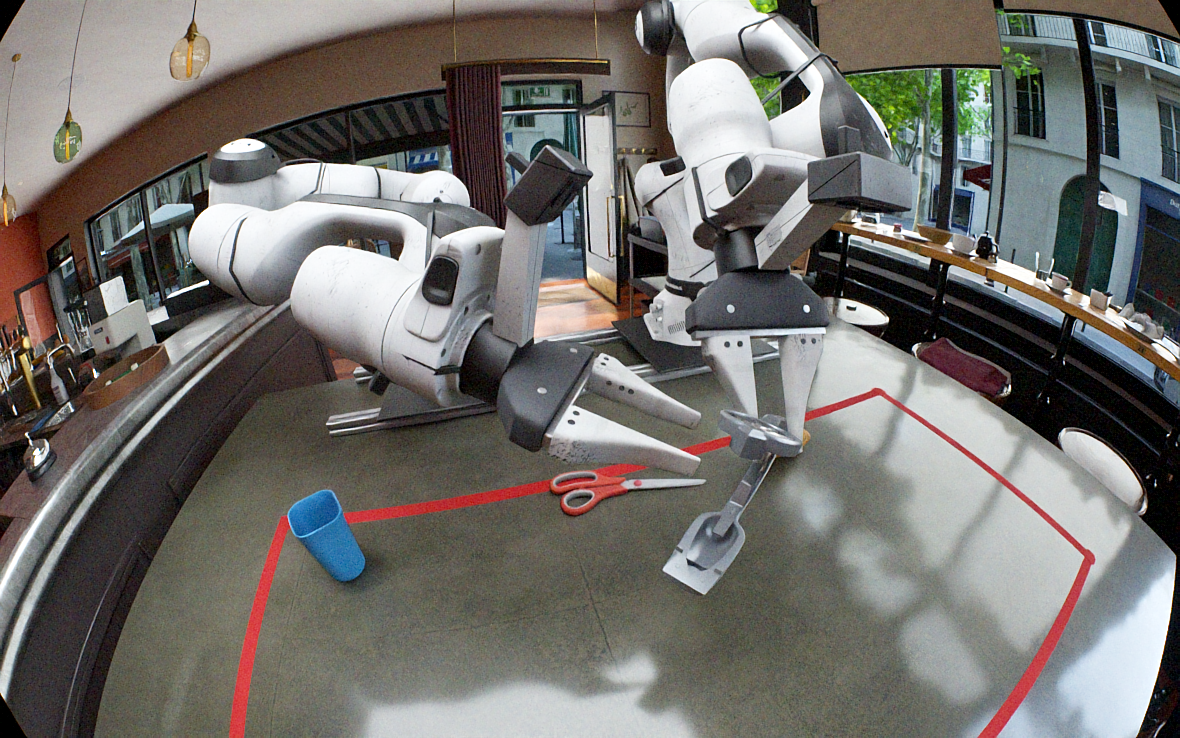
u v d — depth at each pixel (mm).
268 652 263
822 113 256
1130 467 331
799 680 260
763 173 205
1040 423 1012
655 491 513
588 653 315
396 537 441
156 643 202
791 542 411
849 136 148
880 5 1217
